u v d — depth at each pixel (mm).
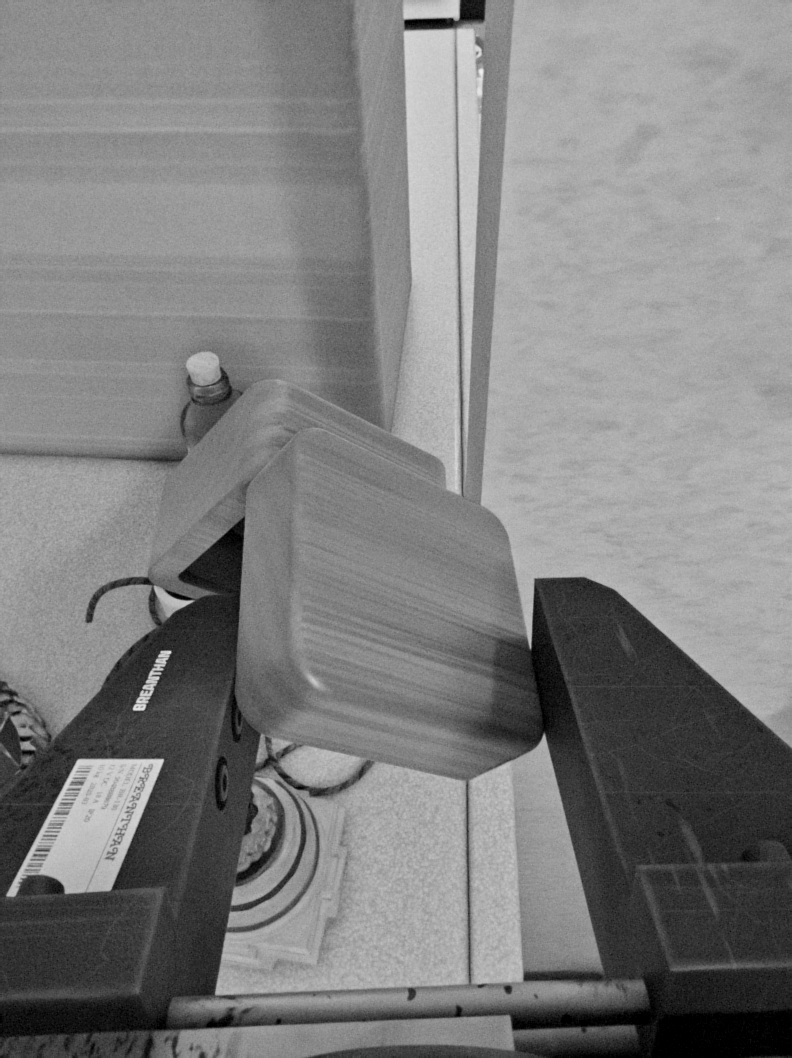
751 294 180
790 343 191
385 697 133
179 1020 94
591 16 138
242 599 148
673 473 228
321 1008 94
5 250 366
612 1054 98
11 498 460
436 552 163
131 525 443
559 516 246
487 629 161
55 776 121
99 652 393
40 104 311
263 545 149
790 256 172
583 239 171
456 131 716
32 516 451
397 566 153
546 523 249
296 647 127
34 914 94
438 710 139
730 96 147
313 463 153
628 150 156
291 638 128
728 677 322
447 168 672
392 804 340
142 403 436
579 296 183
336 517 149
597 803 114
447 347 526
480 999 94
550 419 214
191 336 396
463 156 683
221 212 340
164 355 407
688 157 156
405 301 534
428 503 171
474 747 147
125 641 397
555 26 139
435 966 301
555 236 171
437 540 166
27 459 479
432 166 675
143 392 430
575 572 269
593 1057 98
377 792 344
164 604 292
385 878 322
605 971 114
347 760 353
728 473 227
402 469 171
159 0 278
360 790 345
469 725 143
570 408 210
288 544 141
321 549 142
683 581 270
